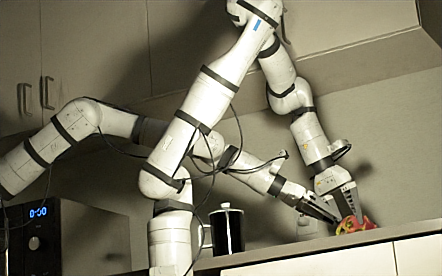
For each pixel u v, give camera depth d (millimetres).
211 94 1986
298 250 2078
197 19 2709
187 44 2707
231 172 2223
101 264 2807
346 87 2773
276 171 2169
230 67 1986
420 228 1955
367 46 2480
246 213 2866
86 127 2195
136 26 2812
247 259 2134
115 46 2834
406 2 2403
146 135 2218
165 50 2740
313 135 2222
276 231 2803
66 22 2952
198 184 2972
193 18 2717
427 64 2643
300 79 2250
